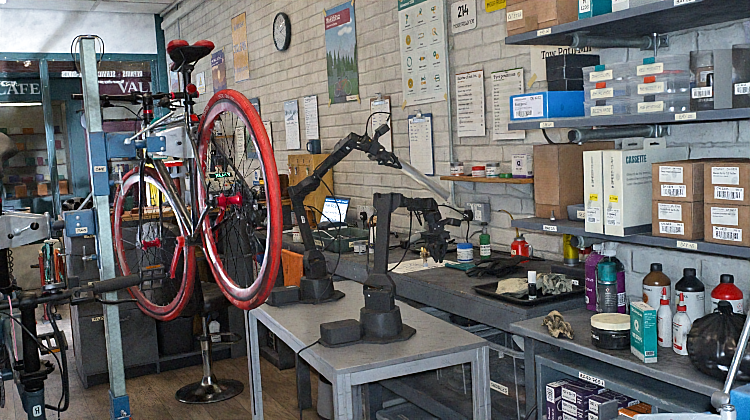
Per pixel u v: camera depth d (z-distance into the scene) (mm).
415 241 3401
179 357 4733
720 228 1441
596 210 1671
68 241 4495
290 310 2566
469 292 2381
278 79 5349
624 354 1700
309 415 3828
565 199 1957
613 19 1622
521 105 1928
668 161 1595
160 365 4702
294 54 5041
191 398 4133
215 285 4331
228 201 2184
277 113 5433
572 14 1804
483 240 2903
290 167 4888
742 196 1393
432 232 2536
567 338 1854
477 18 3173
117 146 2345
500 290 2346
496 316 2243
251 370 2662
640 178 1618
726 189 1422
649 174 1632
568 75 1921
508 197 3100
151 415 3949
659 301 1895
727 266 1805
